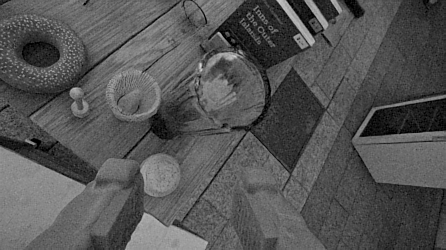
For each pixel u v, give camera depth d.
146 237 0.488
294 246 0.074
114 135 0.339
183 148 0.387
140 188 0.100
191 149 0.394
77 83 0.325
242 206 0.101
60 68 0.289
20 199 0.400
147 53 0.380
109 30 0.356
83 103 0.302
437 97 1.672
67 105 0.316
